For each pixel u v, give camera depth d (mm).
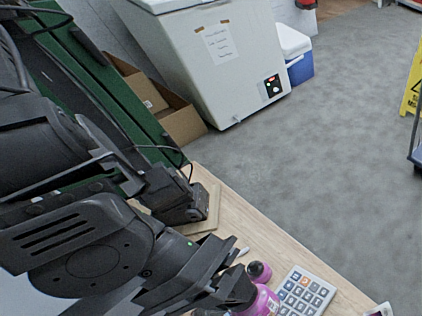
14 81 302
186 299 307
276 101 2213
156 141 859
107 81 704
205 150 1846
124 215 249
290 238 802
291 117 2128
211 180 882
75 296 229
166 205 710
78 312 254
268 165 1837
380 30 3114
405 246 1618
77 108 553
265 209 1646
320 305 692
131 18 1500
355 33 3007
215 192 848
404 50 2918
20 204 265
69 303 527
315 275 749
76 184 762
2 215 235
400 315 1393
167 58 1588
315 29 2846
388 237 1638
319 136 2047
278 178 1786
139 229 258
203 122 1877
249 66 1828
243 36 1697
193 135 1864
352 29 3051
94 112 567
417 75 2075
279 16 2449
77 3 1529
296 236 1571
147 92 1598
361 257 1546
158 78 1955
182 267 308
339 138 2059
